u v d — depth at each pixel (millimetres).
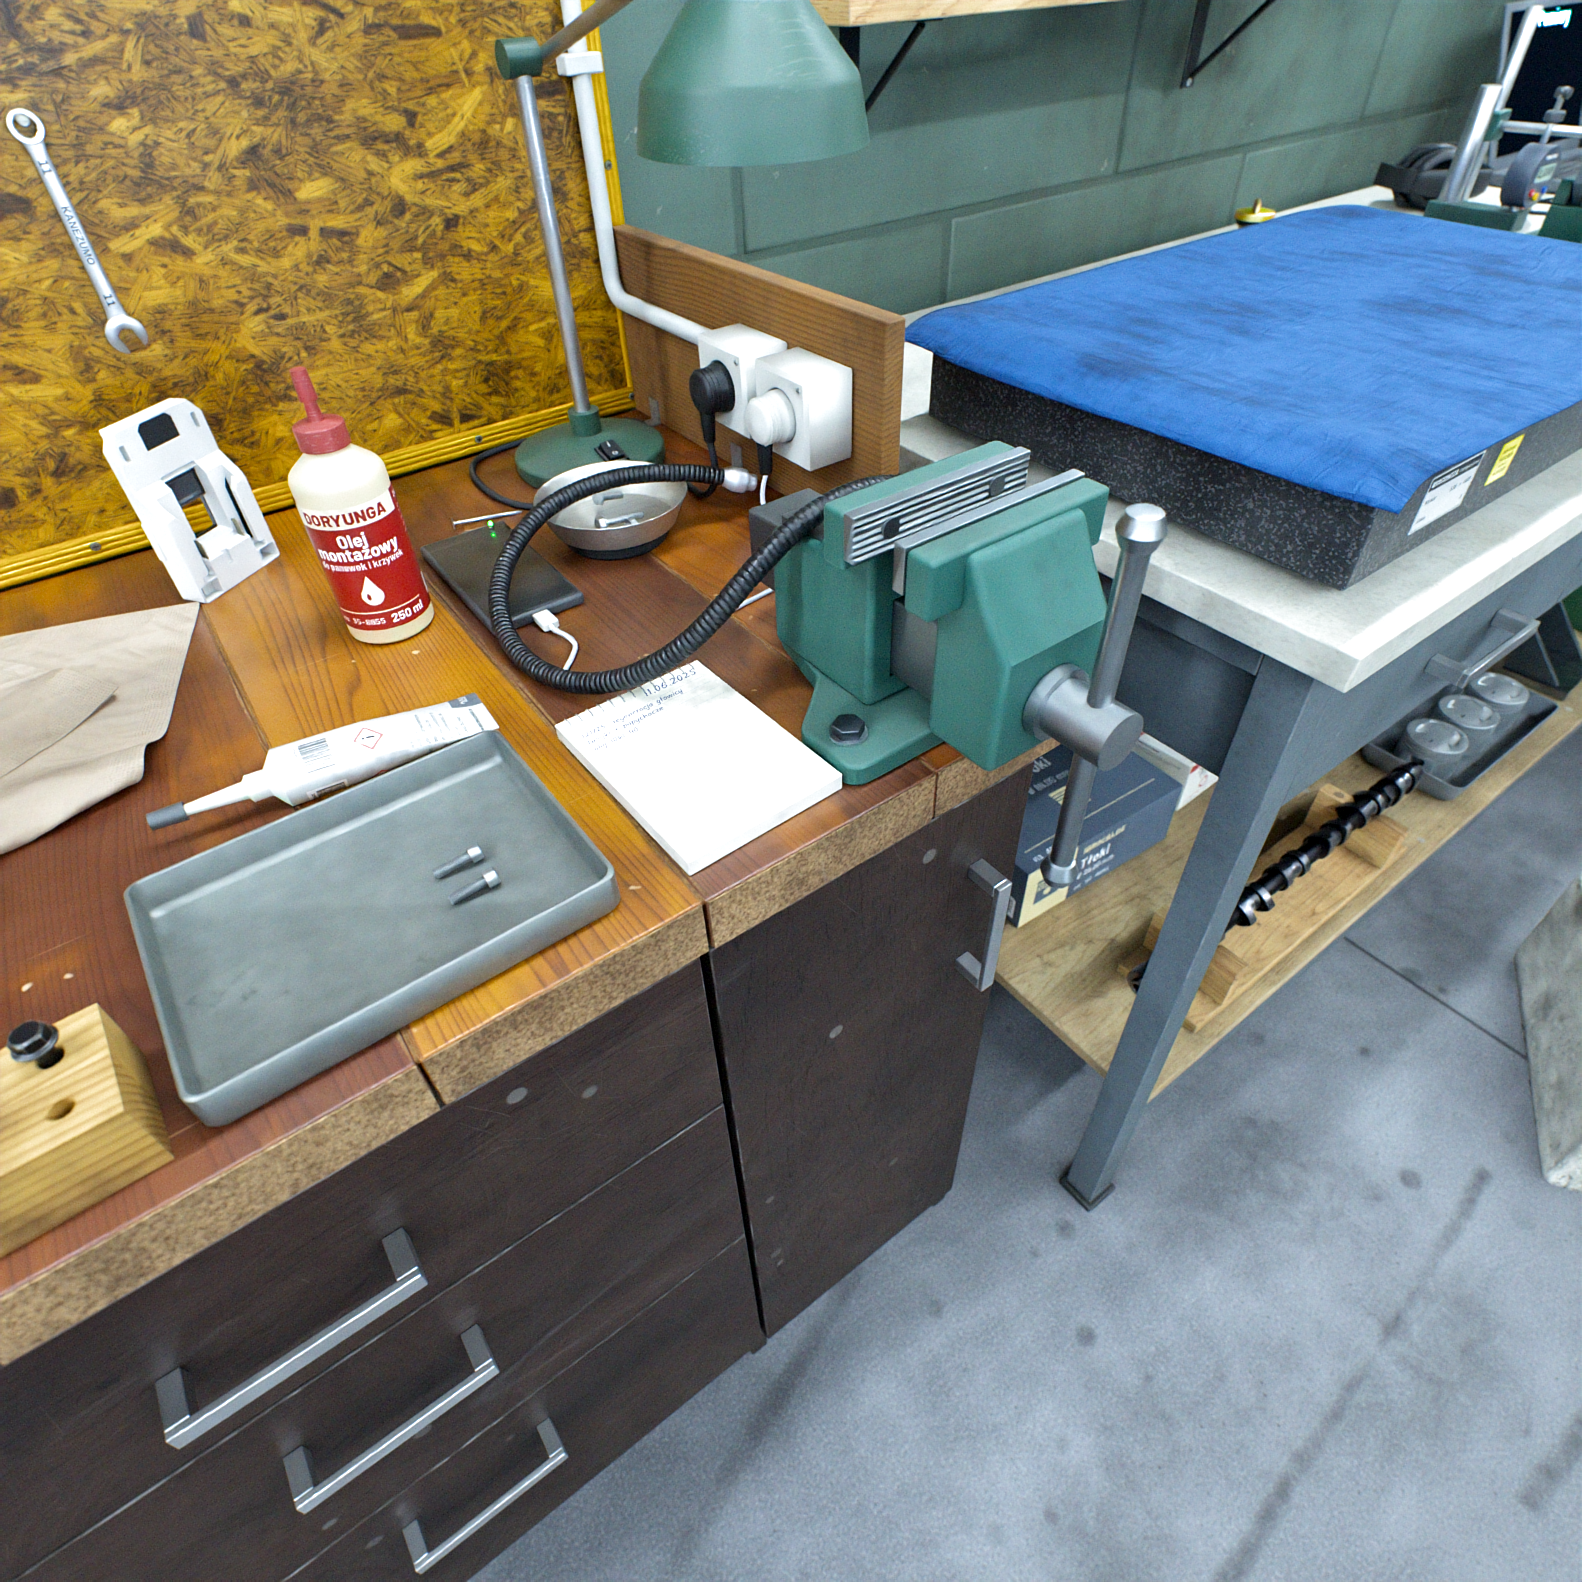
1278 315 777
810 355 684
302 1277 491
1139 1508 975
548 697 603
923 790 536
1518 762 1484
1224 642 680
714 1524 977
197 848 511
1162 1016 919
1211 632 685
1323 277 854
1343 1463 997
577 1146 583
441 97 734
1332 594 625
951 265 1149
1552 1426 1014
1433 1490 977
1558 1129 1207
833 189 999
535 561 718
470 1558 852
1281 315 777
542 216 734
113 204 654
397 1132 423
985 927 779
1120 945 1246
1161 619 717
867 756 525
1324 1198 1204
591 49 775
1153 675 798
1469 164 1036
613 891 458
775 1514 982
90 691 612
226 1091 376
